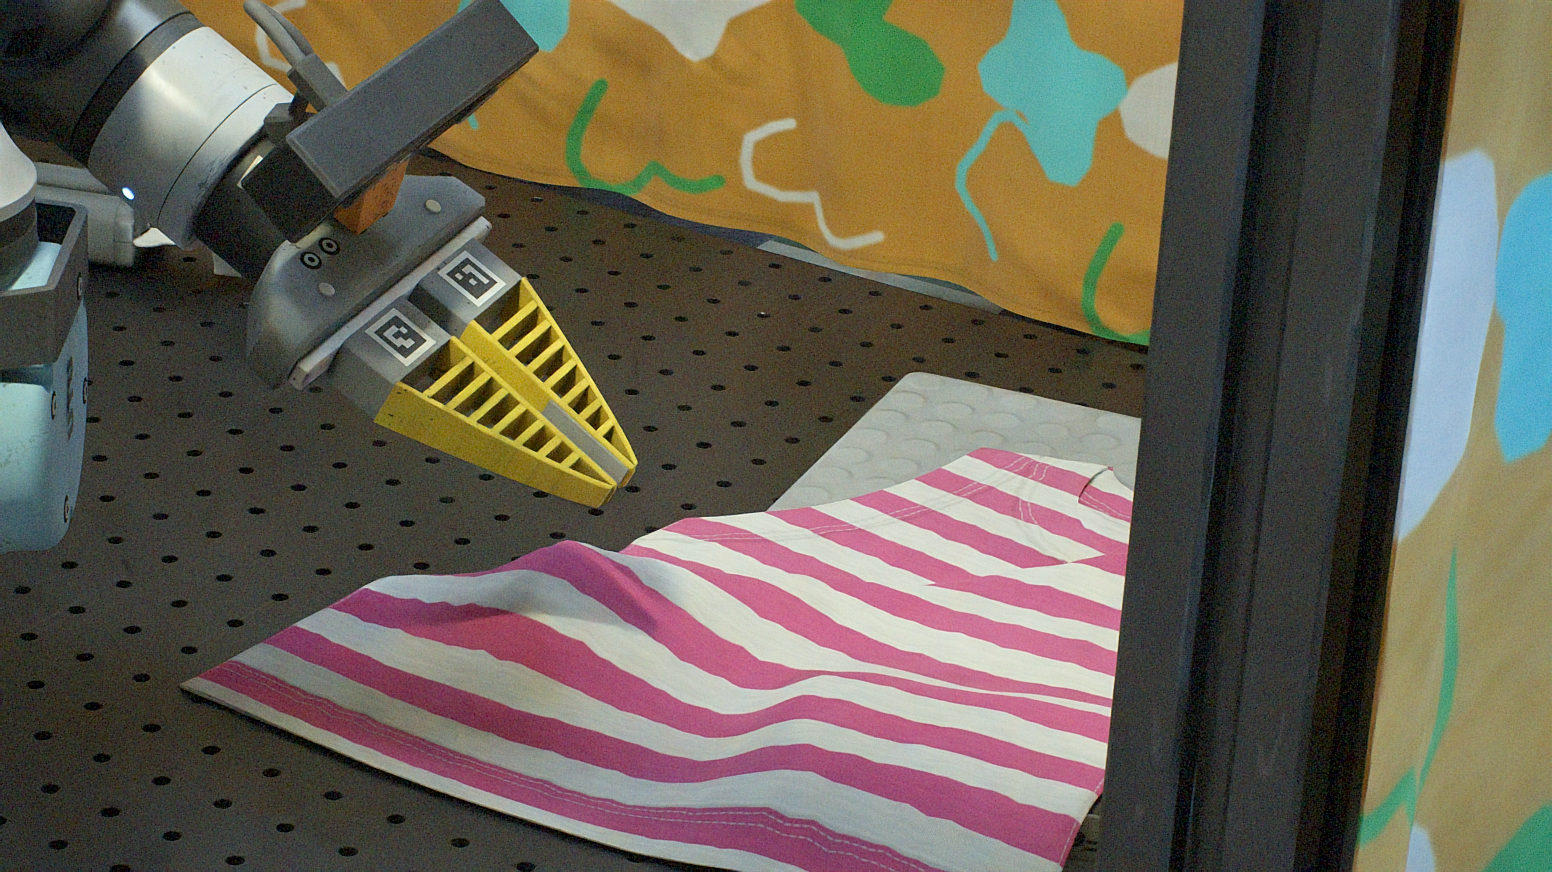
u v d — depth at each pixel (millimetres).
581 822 1258
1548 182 735
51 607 1378
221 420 1530
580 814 1262
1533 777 809
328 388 1563
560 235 1727
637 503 1482
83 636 1360
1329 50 670
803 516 1466
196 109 1280
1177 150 692
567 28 1752
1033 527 1468
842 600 1374
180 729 1304
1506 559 770
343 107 1230
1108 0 1599
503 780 1280
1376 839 725
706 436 1541
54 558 1413
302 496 1471
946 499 1486
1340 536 705
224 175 1284
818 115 1704
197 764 1283
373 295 1287
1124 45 1602
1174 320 704
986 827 1238
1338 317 686
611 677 1328
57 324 1089
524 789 1275
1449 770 782
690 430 1545
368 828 1252
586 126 1770
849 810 1242
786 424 1556
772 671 1339
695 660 1339
